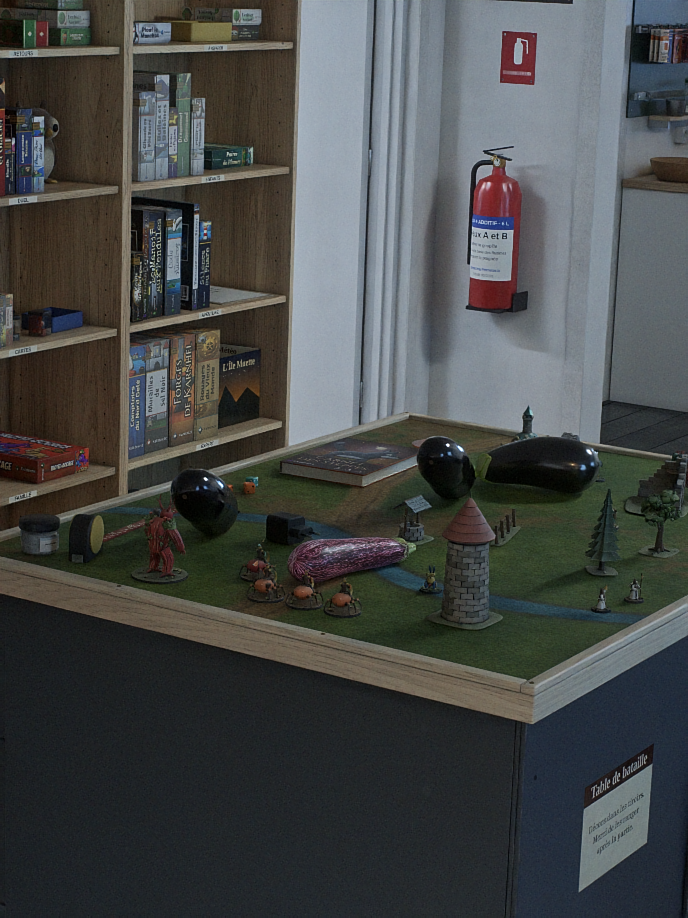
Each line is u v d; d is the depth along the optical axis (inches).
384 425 158.08
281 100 236.43
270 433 245.08
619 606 116.06
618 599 117.32
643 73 340.93
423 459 131.71
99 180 214.38
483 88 287.98
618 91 283.04
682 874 125.76
